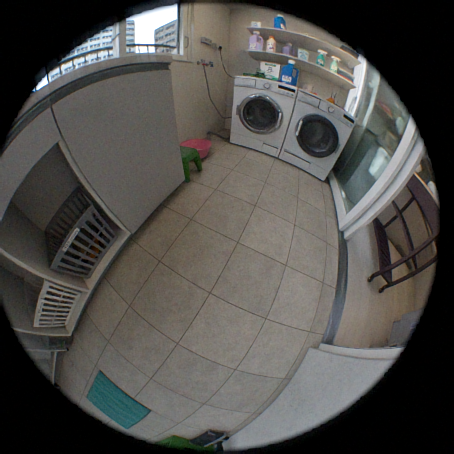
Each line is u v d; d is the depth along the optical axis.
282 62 0.450
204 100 1.009
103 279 0.527
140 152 0.431
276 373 0.289
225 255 0.641
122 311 0.453
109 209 0.434
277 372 0.292
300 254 0.638
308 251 0.646
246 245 0.671
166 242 0.671
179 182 0.795
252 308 0.500
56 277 0.226
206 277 0.581
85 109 0.130
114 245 0.554
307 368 0.234
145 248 0.647
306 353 0.325
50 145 0.093
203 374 0.315
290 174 1.059
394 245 0.578
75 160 0.202
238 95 0.816
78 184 0.460
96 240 0.491
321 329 0.386
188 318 0.474
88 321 0.367
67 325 0.244
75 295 0.341
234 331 0.444
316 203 0.868
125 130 0.310
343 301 0.444
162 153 0.544
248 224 0.741
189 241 0.678
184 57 0.423
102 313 0.421
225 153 1.198
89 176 0.278
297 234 0.708
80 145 0.192
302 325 0.424
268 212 0.792
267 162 1.143
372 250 0.607
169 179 0.694
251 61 0.625
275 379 0.266
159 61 0.170
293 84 0.517
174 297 0.523
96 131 0.215
